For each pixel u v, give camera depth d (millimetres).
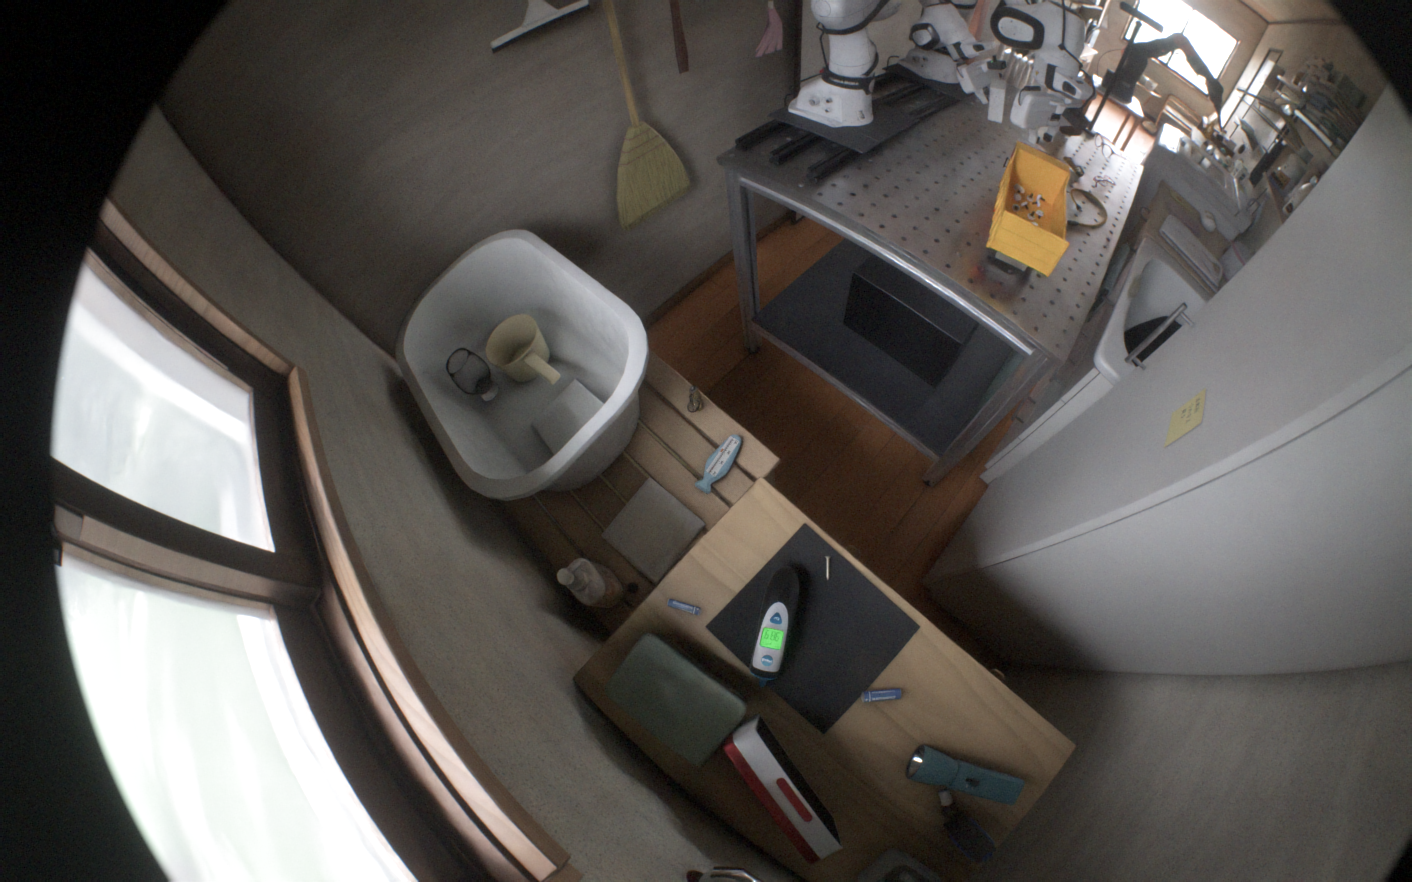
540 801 281
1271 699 329
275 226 385
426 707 240
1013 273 788
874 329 1397
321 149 376
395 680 242
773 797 401
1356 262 123
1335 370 157
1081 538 600
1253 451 265
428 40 390
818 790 485
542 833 228
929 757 462
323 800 135
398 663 248
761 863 439
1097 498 578
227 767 73
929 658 537
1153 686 639
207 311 176
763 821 471
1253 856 176
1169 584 485
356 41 261
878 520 1530
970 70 765
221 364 212
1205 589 422
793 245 1916
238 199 263
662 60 867
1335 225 153
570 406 875
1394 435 101
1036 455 1137
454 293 842
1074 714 825
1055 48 431
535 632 574
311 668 207
